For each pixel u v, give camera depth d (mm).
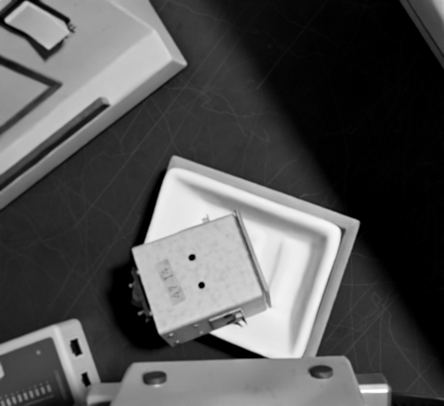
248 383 173
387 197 411
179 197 400
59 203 464
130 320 457
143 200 449
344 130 415
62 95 418
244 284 358
